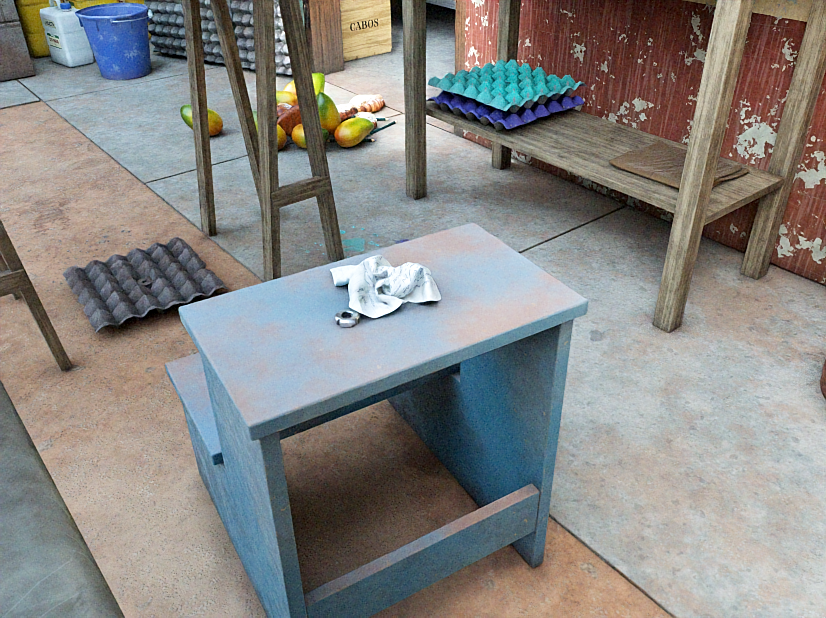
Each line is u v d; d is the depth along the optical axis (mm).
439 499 1198
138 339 1580
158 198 2174
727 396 1391
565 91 1911
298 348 757
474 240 947
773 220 1652
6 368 1500
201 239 1957
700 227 1445
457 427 1157
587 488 1204
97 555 1114
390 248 932
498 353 979
